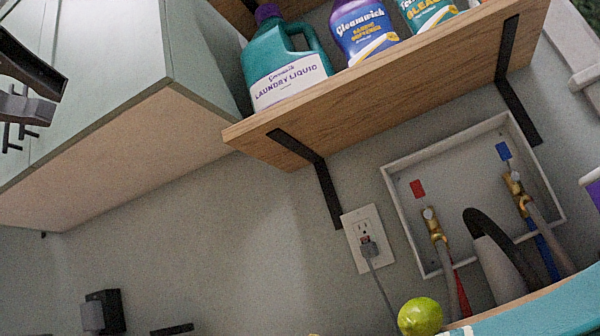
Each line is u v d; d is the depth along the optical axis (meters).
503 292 0.486
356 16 0.630
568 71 0.588
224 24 0.878
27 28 0.861
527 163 0.558
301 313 0.655
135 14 0.625
